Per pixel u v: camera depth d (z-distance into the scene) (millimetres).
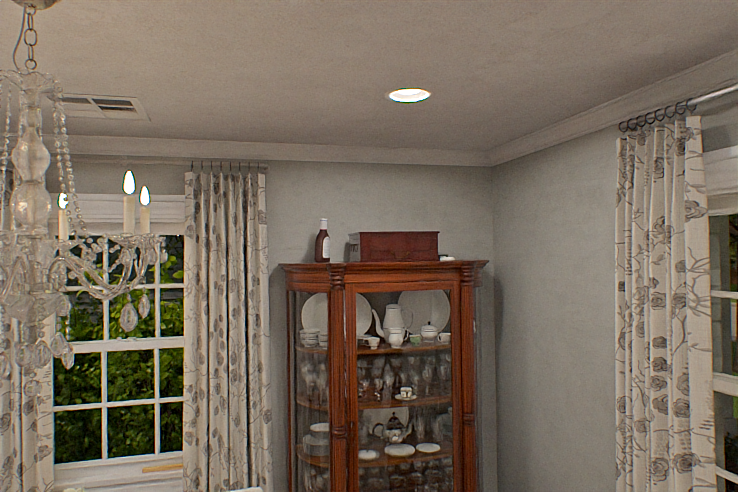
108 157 2670
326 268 2536
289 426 2798
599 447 2295
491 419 3194
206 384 2640
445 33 1434
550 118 2378
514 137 2766
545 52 1583
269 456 2715
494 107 2182
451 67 1700
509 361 3040
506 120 2403
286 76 1763
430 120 2382
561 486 2567
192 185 2649
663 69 1748
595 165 2300
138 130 2491
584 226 2377
